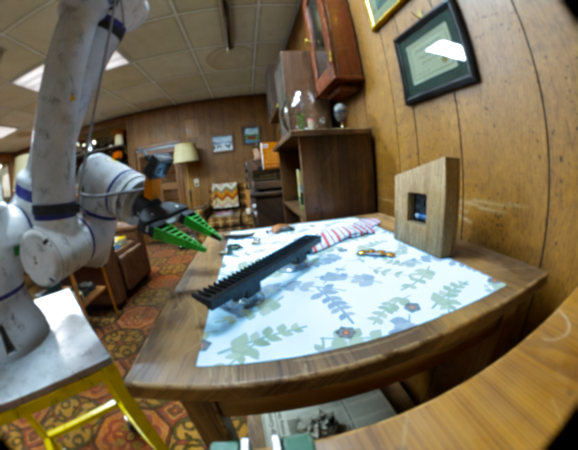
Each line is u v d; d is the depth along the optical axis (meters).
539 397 0.073
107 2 0.273
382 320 0.250
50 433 0.353
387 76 0.695
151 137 3.533
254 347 0.232
